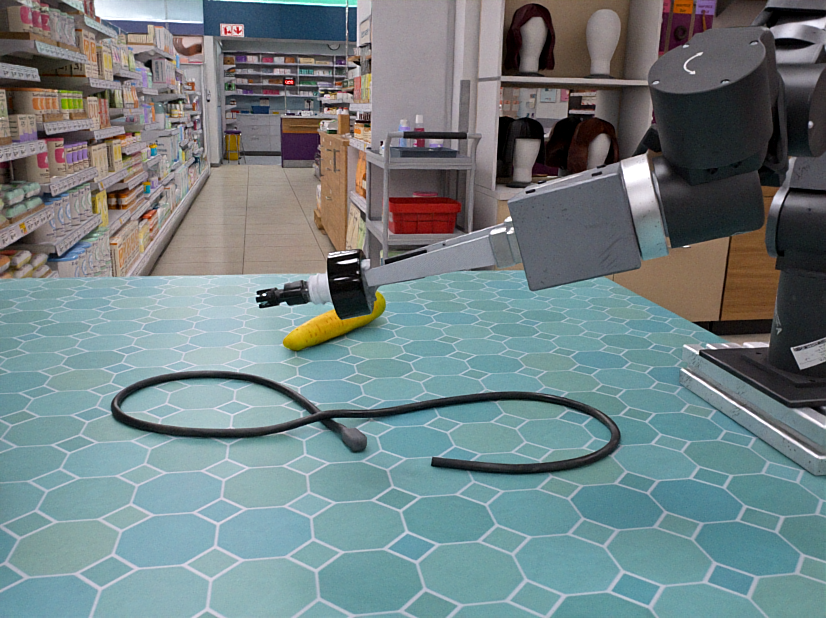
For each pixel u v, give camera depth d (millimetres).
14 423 613
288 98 17030
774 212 613
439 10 3740
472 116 3741
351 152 4783
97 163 3802
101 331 862
